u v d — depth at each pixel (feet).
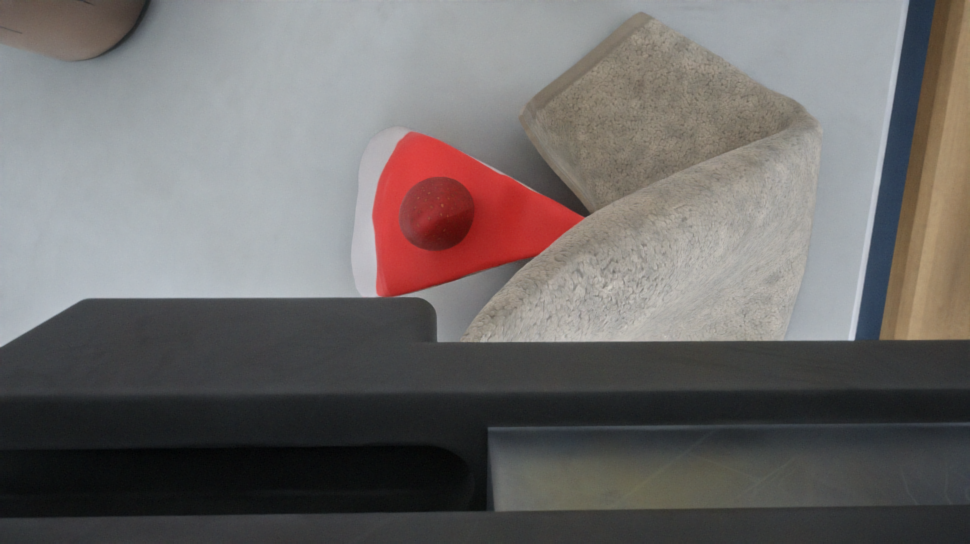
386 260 0.642
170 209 0.889
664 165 0.785
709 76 0.746
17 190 0.915
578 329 0.389
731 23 0.768
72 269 0.919
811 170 0.643
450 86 0.819
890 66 0.751
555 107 0.778
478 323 0.321
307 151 0.854
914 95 1.943
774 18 0.761
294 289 0.880
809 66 0.762
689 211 0.487
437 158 0.613
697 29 0.773
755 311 0.751
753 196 0.551
